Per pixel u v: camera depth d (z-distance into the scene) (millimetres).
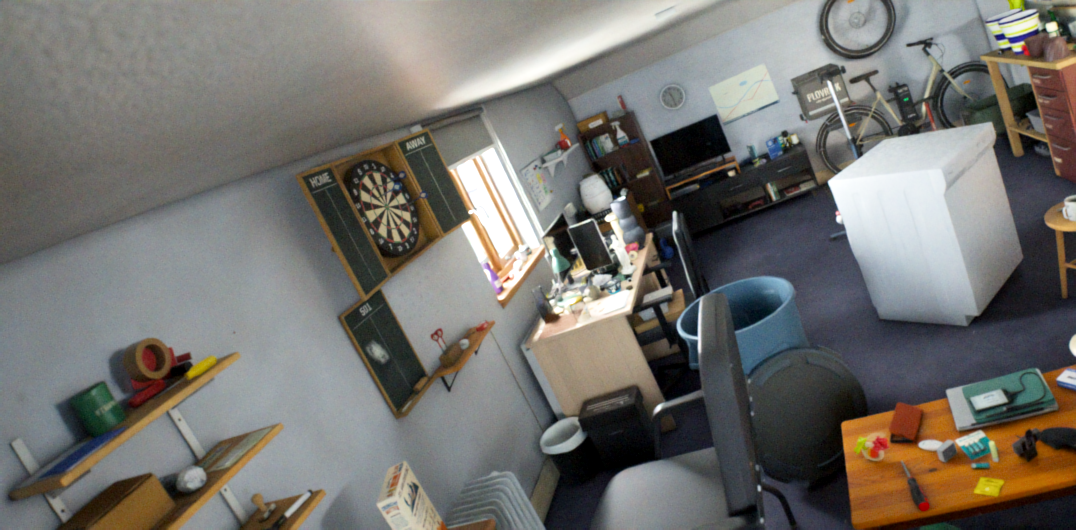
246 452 1466
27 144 600
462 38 1308
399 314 2632
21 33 376
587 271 4178
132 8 438
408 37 1049
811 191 6317
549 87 6115
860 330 3514
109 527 1141
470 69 1964
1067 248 3331
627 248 4080
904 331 3314
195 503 1277
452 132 3706
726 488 1679
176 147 1030
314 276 2244
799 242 5156
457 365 2670
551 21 1670
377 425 2262
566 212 5187
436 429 2575
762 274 4851
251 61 746
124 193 1210
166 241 1714
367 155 2814
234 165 1642
